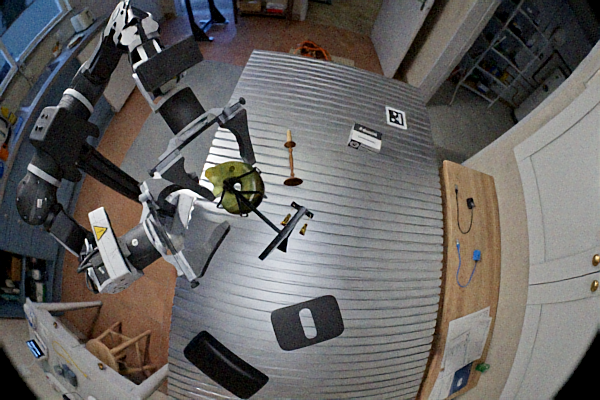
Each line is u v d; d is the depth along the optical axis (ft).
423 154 2.525
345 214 2.120
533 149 1.396
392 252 2.006
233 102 2.527
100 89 1.060
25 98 1.941
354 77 2.929
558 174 0.989
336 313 1.706
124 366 2.505
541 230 1.130
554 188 1.037
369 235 2.056
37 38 1.726
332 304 1.740
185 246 1.866
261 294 1.747
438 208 2.246
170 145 0.830
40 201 0.633
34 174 0.609
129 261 0.664
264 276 1.817
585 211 0.533
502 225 2.248
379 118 2.661
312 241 1.996
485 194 2.441
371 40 7.947
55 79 2.307
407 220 2.153
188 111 0.798
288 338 1.576
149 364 2.815
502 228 2.233
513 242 1.919
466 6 2.943
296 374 1.436
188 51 0.559
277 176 2.249
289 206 2.119
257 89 2.658
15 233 1.483
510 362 0.927
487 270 1.973
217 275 1.768
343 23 8.306
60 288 2.847
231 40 6.997
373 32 7.644
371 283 1.864
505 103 8.209
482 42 5.937
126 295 3.454
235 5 6.637
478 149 6.275
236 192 0.938
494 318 1.665
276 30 7.469
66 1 2.033
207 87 5.932
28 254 1.813
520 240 1.785
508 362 0.962
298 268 1.876
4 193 1.222
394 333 1.683
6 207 1.269
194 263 0.775
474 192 2.427
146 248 0.713
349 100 2.726
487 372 1.201
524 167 1.544
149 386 1.436
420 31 5.528
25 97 1.952
